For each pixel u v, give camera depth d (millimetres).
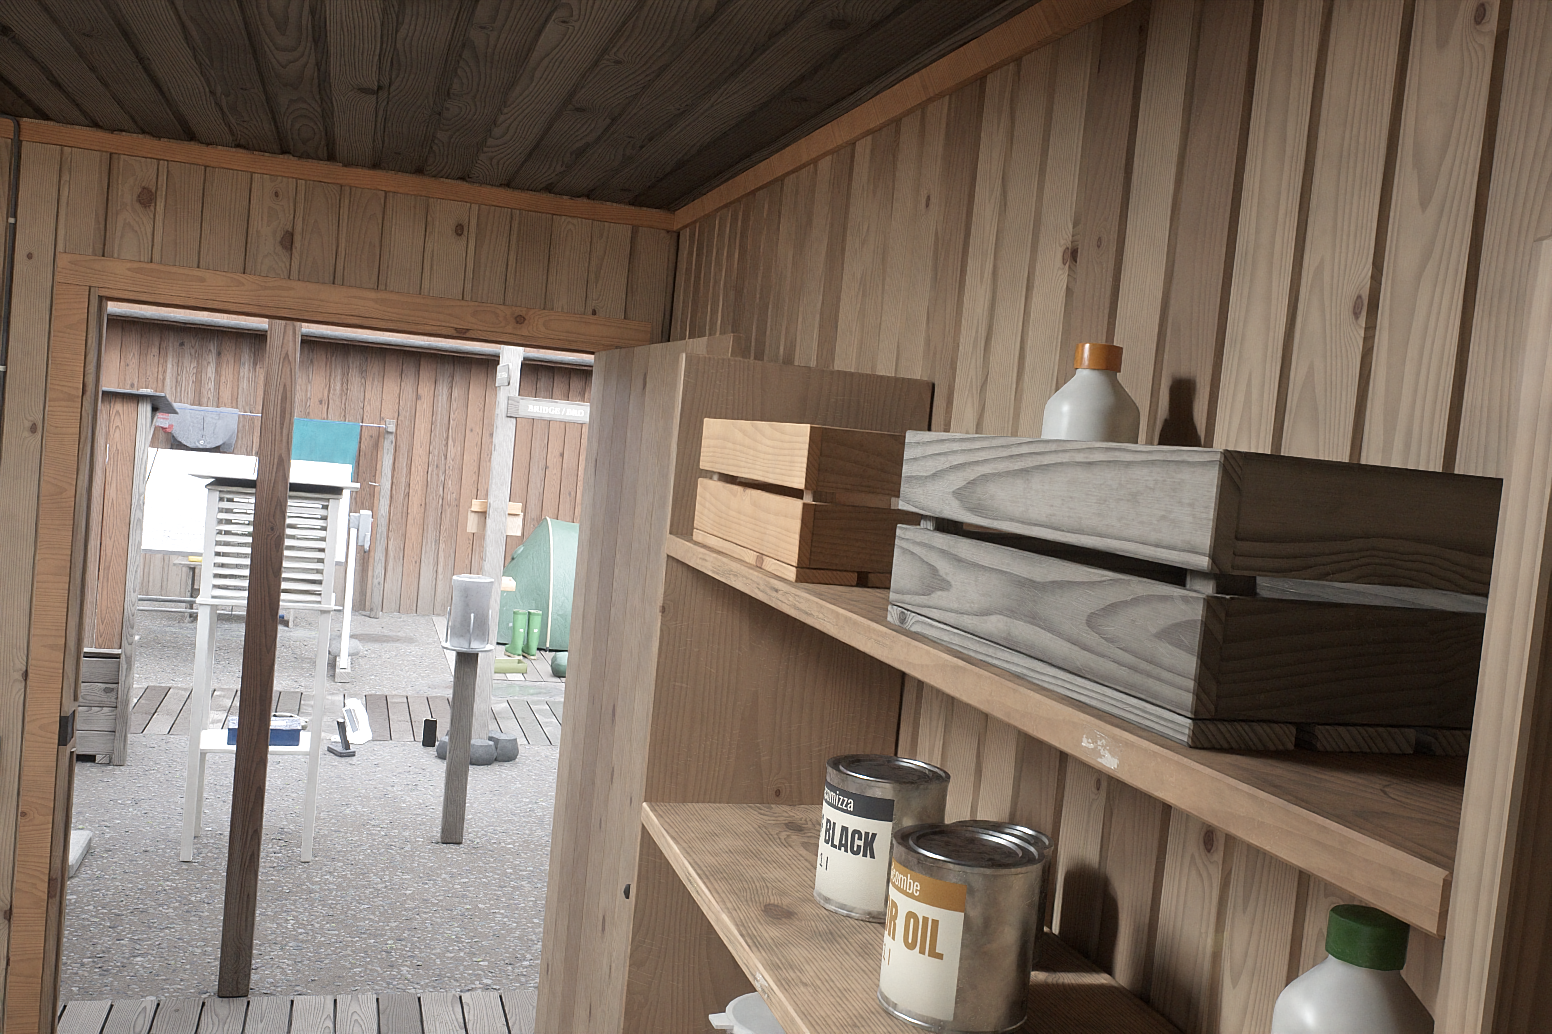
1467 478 639
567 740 2957
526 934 4997
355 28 1777
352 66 1983
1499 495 645
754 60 1746
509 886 5486
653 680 1557
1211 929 1048
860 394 1597
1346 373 952
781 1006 1052
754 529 1273
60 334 2692
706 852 1398
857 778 1240
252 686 4188
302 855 5525
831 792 1266
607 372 2847
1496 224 845
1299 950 962
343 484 5389
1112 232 1266
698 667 1569
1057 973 1158
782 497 1201
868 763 1315
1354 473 621
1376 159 940
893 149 1815
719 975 1606
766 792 1604
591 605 2828
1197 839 1074
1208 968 1048
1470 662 648
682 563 1553
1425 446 877
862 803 1239
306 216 2808
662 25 1632
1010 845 1078
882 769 1296
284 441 4157
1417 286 895
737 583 1258
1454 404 860
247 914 4238
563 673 9919
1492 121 850
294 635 10663
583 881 2710
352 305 2840
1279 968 972
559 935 2887
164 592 11736
